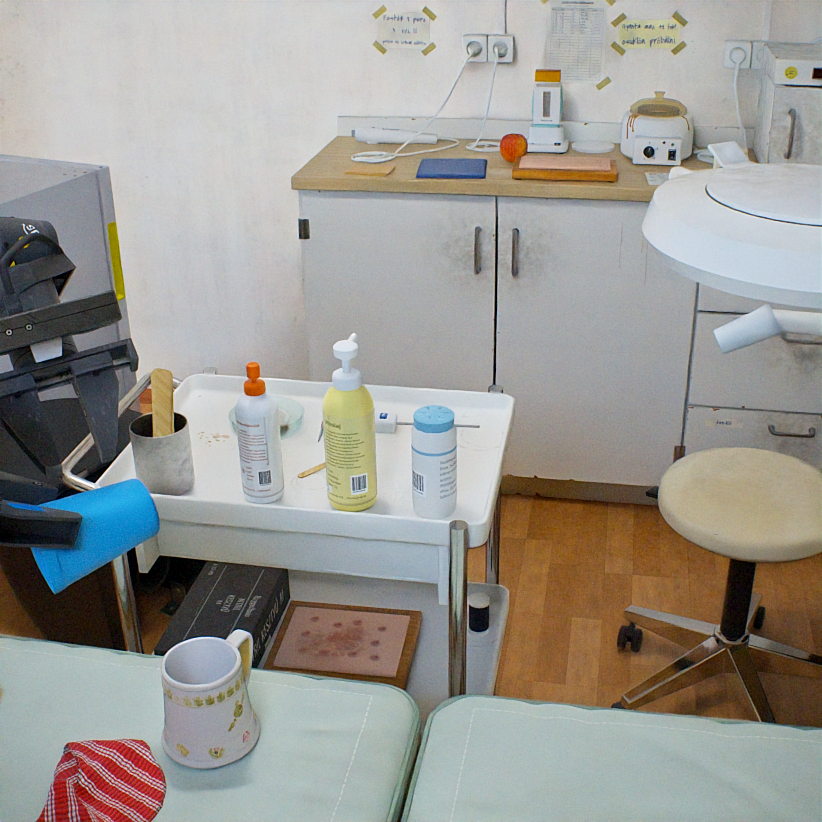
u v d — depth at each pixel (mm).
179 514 1292
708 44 2644
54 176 2577
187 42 2899
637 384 2592
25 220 973
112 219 2698
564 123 2765
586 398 2634
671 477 1981
